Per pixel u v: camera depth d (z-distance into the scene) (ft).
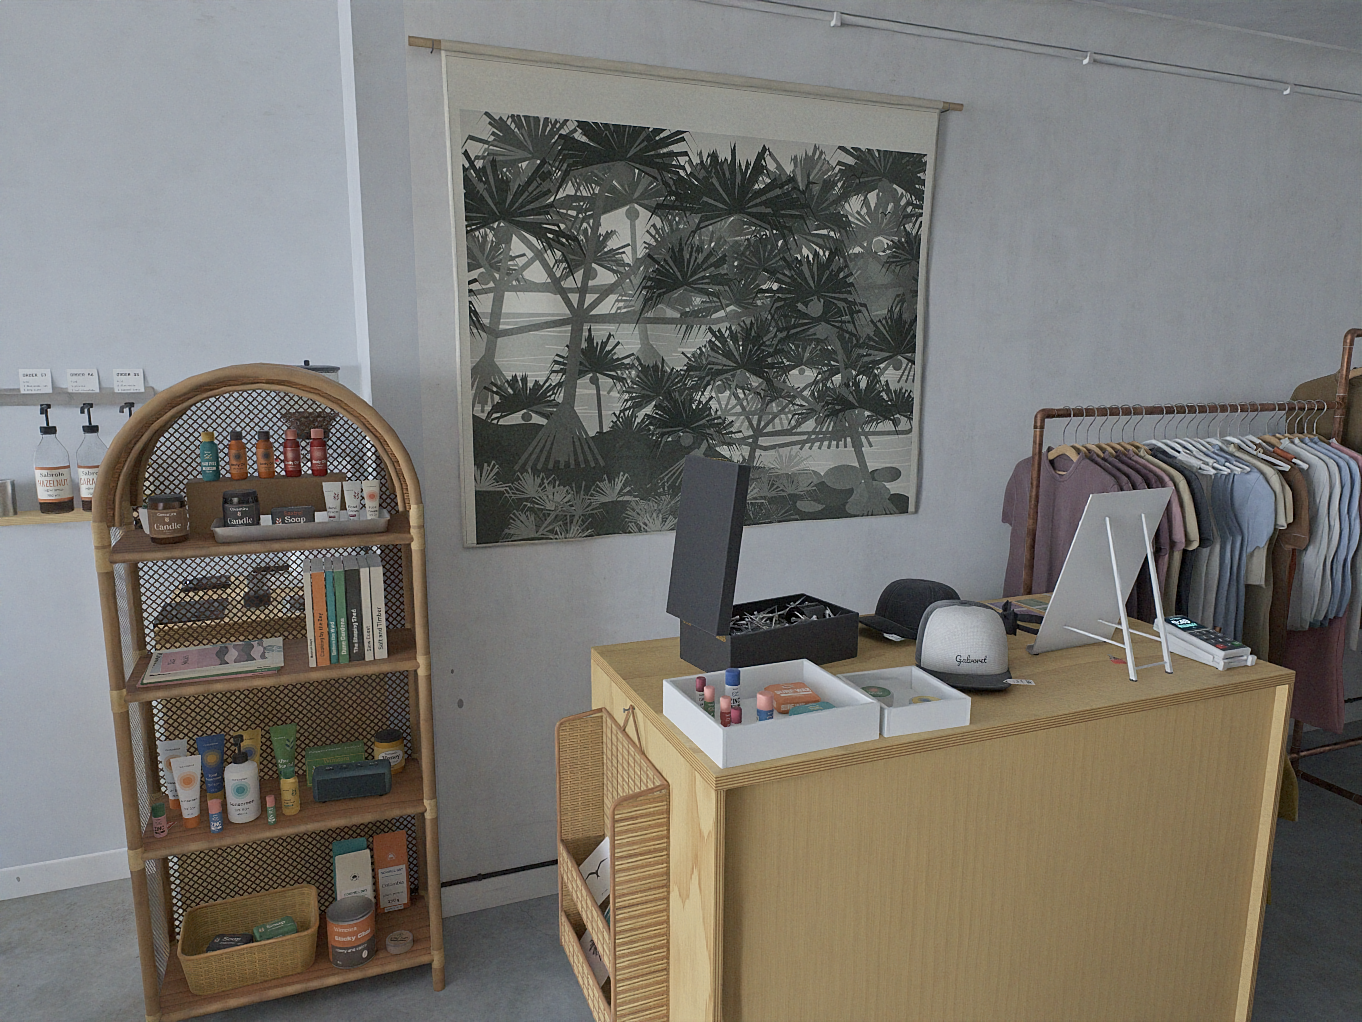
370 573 6.946
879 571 9.730
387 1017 7.244
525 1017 7.249
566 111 7.689
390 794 7.412
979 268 9.560
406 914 8.019
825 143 8.602
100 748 8.899
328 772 7.258
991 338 9.763
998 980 5.485
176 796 7.142
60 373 8.272
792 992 4.923
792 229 8.625
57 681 8.669
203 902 7.843
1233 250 10.831
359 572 7.065
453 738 8.314
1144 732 5.594
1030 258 9.777
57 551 8.493
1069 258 9.966
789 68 8.433
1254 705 5.931
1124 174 10.052
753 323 8.618
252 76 8.438
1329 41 10.289
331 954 7.331
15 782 8.680
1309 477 9.409
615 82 7.798
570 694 8.663
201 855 7.773
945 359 9.592
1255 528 9.010
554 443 8.094
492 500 8.023
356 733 8.083
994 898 5.360
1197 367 10.929
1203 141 10.386
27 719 8.630
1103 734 5.466
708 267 8.384
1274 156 10.823
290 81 8.556
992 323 9.735
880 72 8.775
